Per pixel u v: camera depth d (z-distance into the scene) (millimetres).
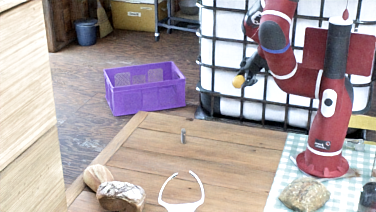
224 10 3506
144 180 2075
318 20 3352
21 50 572
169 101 4285
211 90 3814
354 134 3721
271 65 1949
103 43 5744
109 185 1863
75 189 2022
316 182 1919
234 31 3579
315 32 1956
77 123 4090
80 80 4840
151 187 2033
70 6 5933
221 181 2067
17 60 567
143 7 5968
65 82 4800
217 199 1962
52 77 4905
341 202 1941
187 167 2157
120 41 5800
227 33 3603
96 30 5668
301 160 2137
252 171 2129
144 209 1909
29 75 592
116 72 4453
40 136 632
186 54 5434
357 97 3490
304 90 2068
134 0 5961
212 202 1946
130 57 5362
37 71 607
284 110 3707
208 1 3567
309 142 2086
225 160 2205
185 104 4339
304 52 2007
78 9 5917
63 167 3531
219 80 3774
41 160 642
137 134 2406
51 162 665
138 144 2325
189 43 5734
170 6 5878
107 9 6750
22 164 604
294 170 2133
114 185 1873
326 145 2034
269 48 1828
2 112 554
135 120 2528
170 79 4637
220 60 3706
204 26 3673
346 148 2286
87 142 3828
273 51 1834
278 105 3660
